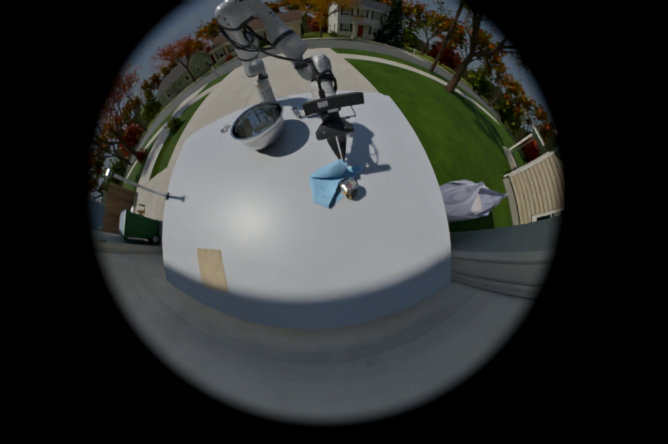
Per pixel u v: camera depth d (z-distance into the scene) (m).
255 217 0.428
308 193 0.456
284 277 0.360
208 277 0.328
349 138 0.534
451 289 0.335
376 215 0.426
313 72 0.226
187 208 0.435
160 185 1.533
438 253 0.360
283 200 0.448
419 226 0.405
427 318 0.249
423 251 0.371
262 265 0.371
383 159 0.499
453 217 0.568
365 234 0.407
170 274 0.282
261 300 0.321
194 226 0.405
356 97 0.190
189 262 0.339
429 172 0.481
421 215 0.419
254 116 0.493
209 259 0.359
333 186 0.441
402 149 0.519
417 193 0.449
